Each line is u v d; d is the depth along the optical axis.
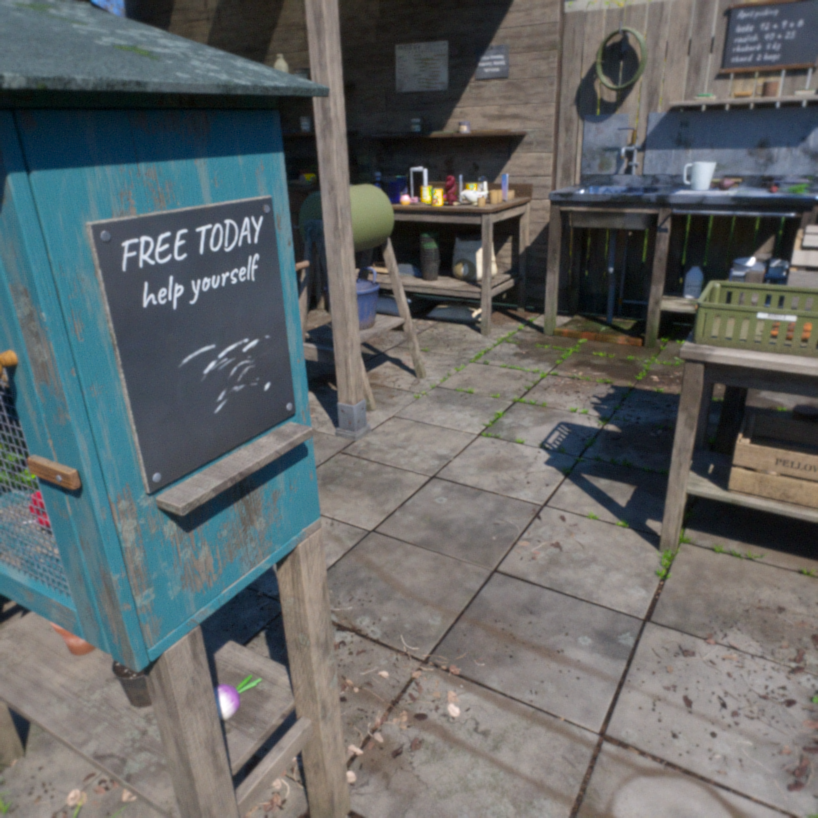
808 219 3.305
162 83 0.619
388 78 4.741
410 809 1.333
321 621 1.115
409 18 4.506
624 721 1.508
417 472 2.635
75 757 1.473
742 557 2.060
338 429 2.948
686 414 1.893
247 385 0.850
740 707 1.534
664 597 1.895
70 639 1.293
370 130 4.965
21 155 0.571
